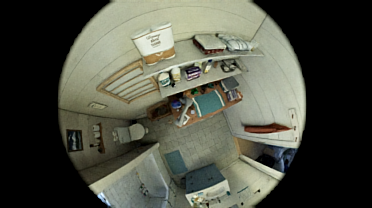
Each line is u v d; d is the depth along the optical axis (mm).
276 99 455
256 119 857
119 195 400
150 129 1899
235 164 1336
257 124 844
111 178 292
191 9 223
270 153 1071
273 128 492
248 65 729
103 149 650
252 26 292
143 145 1762
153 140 1804
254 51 431
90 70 274
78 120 437
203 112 1081
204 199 640
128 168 562
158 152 1612
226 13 234
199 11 238
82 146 366
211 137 1760
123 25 190
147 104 1386
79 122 448
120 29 201
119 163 610
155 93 1111
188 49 405
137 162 763
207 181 926
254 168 813
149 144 1770
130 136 1465
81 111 497
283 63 240
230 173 1129
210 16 274
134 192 696
